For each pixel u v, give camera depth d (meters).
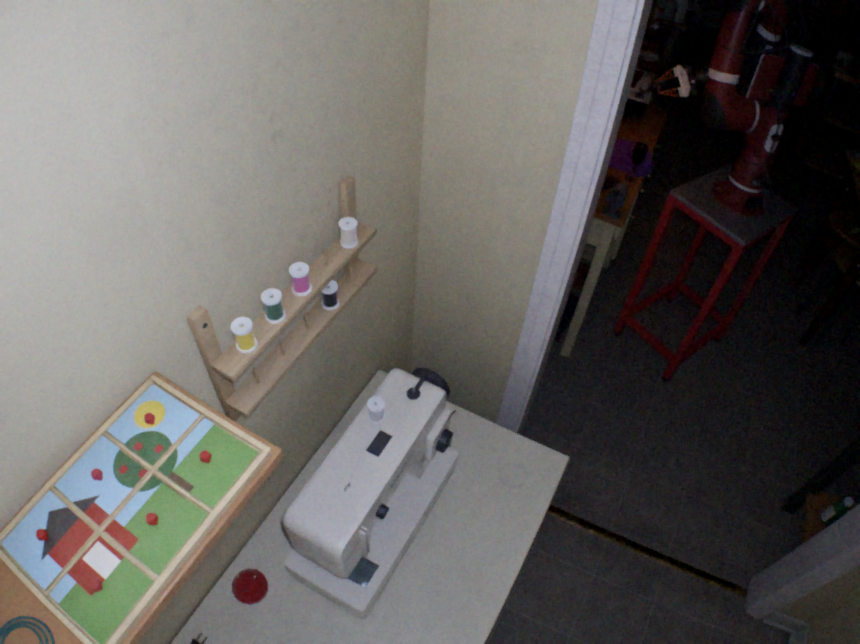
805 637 1.439
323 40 0.666
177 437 0.548
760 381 2.287
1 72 0.331
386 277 1.175
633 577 1.690
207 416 0.569
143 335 0.588
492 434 1.224
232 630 0.900
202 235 0.619
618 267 2.771
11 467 0.466
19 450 0.470
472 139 1.009
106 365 0.550
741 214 1.805
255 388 0.777
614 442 2.060
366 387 1.298
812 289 2.752
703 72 1.880
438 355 1.494
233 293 0.717
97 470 0.499
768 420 2.140
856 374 2.331
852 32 3.992
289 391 0.971
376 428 0.891
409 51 0.875
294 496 1.098
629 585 1.671
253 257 0.727
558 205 0.991
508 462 1.177
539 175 0.989
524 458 1.185
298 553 0.941
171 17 0.450
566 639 1.551
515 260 1.150
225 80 0.549
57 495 0.494
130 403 0.571
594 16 0.752
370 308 1.162
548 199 1.013
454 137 1.025
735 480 1.944
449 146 1.044
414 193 1.134
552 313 1.178
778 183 3.537
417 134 1.034
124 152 0.471
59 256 0.447
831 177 3.708
